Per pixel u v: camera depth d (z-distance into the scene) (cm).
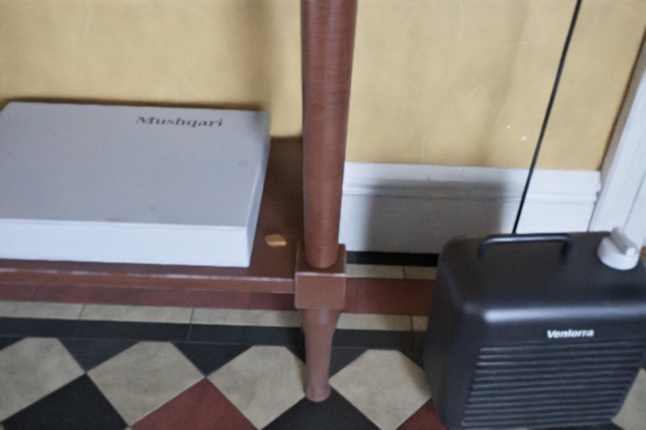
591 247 66.9
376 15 79.7
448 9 79.1
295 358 82.4
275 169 81.5
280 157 83.9
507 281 62.3
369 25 80.5
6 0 79.5
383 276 95.6
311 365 73.9
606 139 89.6
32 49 83.3
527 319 61.0
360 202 94.7
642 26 79.9
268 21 80.4
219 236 63.8
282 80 85.2
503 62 83.1
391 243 99.3
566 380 66.4
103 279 65.3
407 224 97.0
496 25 80.2
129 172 70.5
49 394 76.8
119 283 65.6
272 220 72.8
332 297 65.4
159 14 80.2
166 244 64.6
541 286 62.0
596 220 94.6
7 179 68.7
